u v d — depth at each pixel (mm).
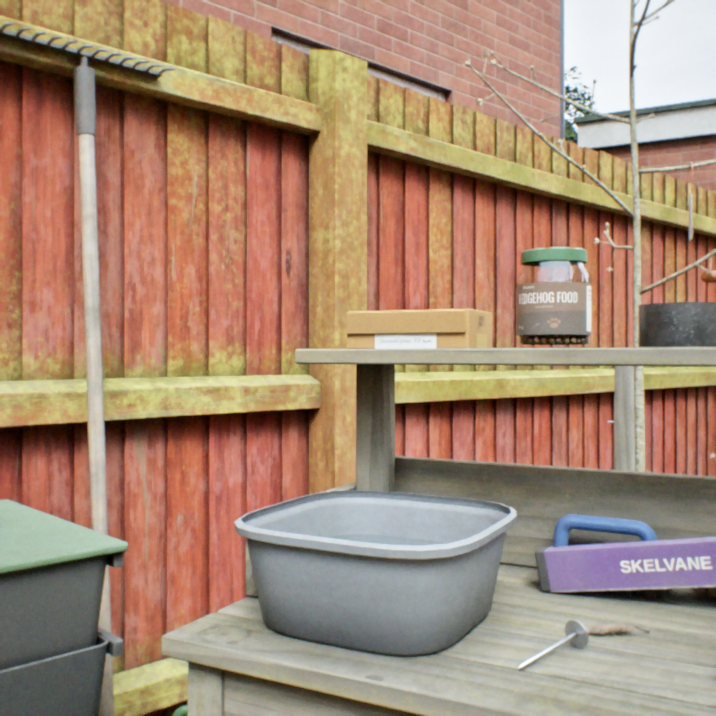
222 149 1714
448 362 950
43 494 1449
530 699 672
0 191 1398
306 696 767
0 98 1399
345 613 775
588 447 2748
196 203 1674
